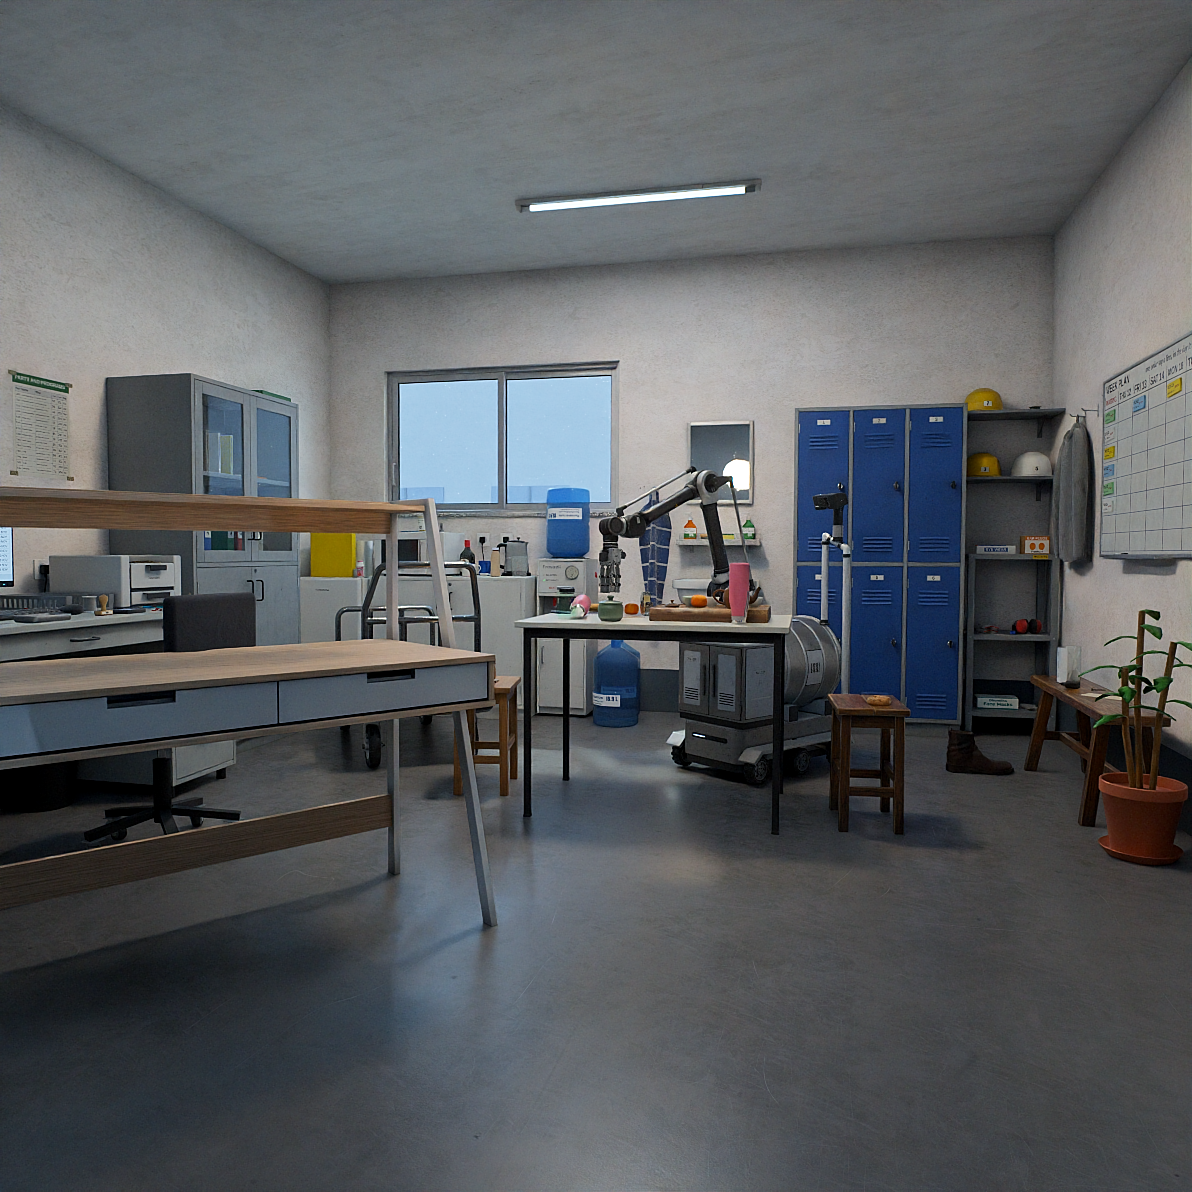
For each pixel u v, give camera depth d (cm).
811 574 506.2
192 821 329.0
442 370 604.3
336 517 266.7
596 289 573.3
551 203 465.8
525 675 342.6
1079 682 385.1
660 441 568.0
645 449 570.4
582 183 445.7
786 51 326.7
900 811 323.3
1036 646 519.1
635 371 569.8
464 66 337.8
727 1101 165.3
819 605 505.9
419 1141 153.6
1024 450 520.4
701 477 394.2
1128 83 346.1
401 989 207.7
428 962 221.6
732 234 516.5
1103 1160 148.4
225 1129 156.3
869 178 437.8
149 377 414.5
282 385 562.4
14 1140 152.4
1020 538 507.2
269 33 315.6
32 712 169.4
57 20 306.7
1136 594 378.8
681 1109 162.9
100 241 415.2
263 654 236.9
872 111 370.9
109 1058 178.0
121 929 239.5
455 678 230.9
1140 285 377.4
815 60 332.6
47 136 384.6
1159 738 294.9
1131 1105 163.4
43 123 381.4
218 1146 151.7
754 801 367.3
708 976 214.7
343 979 212.4
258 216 489.7
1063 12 300.8
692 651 412.3
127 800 364.5
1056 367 506.2
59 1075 171.9
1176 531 335.0
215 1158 148.7
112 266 422.7
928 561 491.8
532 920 247.4
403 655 235.9
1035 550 496.8
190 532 412.8
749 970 217.8
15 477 372.3
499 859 296.8
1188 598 326.6
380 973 215.6
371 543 582.7
